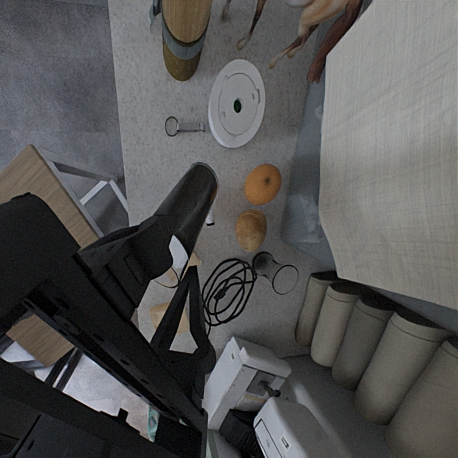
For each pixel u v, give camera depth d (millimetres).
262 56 265
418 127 130
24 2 714
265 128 298
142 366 52
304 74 278
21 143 866
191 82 266
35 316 477
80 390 1454
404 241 148
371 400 277
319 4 176
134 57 250
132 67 254
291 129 302
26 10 722
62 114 846
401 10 143
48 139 872
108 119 871
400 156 141
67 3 727
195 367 91
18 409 81
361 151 170
